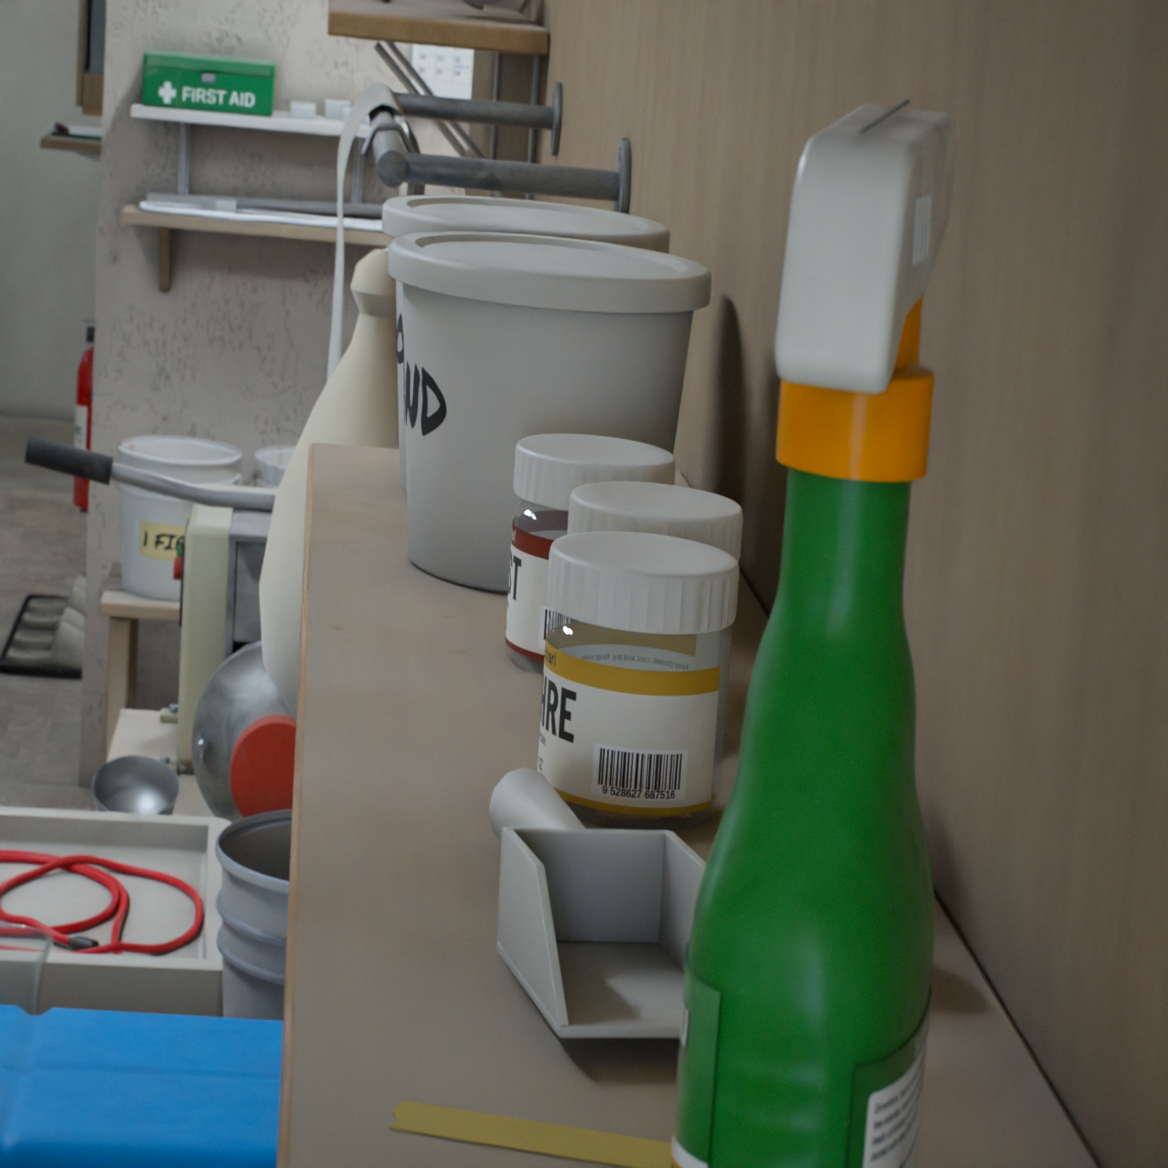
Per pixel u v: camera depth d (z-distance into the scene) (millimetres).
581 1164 722
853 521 608
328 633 1214
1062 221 847
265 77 5672
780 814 604
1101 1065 765
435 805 997
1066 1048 799
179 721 3569
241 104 5675
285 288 5932
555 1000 785
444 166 2024
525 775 945
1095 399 802
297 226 5693
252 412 5968
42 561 7988
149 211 5672
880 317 576
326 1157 712
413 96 2632
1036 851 841
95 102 7604
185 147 5855
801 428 607
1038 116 882
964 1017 847
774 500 1338
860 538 608
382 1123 735
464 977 841
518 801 926
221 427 5968
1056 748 825
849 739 606
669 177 1799
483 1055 785
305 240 5920
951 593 967
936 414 1003
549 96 2781
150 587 5637
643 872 869
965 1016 848
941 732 971
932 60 1039
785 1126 600
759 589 1369
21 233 9931
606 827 992
